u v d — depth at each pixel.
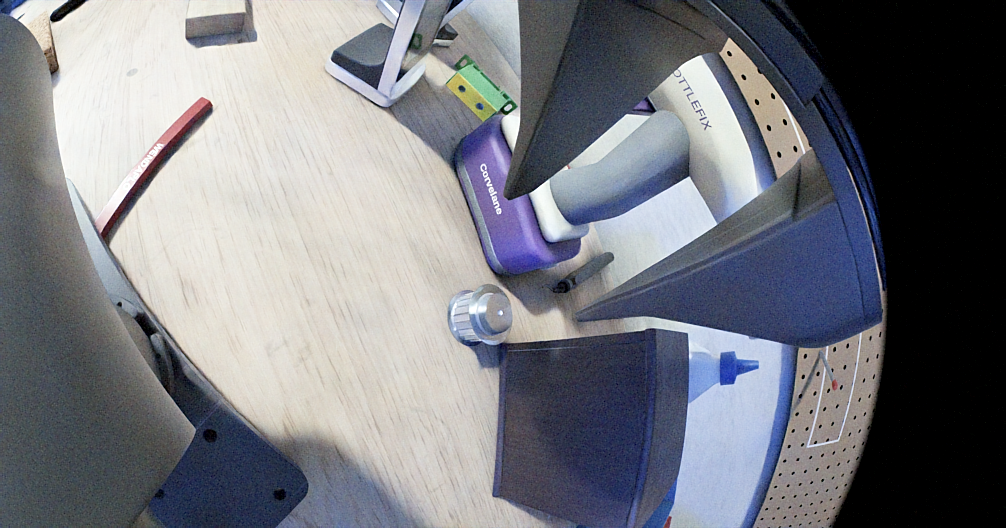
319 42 0.178
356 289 0.164
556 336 0.238
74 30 0.075
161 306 0.118
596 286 0.287
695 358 0.172
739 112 0.114
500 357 0.200
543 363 0.171
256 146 0.149
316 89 0.171
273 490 0.113
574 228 0.175
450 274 0.194
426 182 0.198
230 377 0.129
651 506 0.103
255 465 0.112
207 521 0.096
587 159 0.296
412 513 0.157
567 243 0.191
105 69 0.100
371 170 0.180
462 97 0.231
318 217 0.160
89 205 0.101
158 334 0.103
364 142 0.181
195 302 0.126
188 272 0.126
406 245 0.183
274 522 0.110
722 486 0.202
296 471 0.120
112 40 0.099
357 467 0.148
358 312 0.163
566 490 0.137
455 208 0.206
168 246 0.122
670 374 0.119
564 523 0.222
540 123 0.060
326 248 0.160
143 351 0.082
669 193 0.227
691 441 0.259
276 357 0.140
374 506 0.148
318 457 0.141
